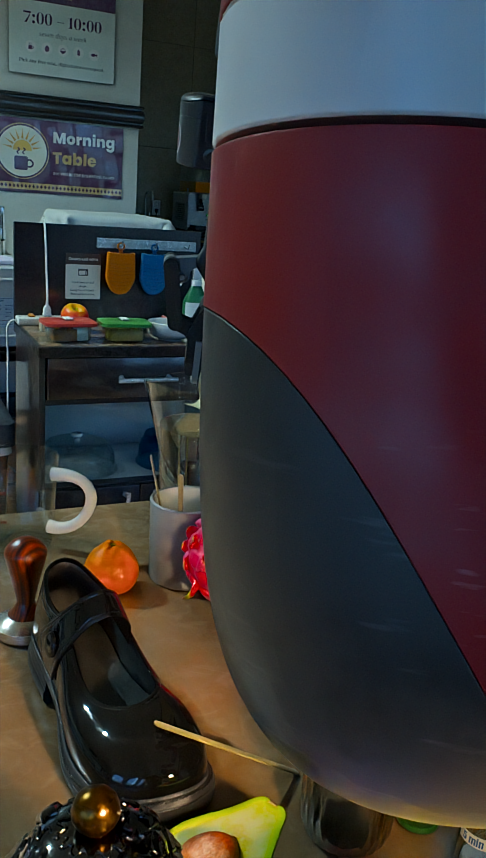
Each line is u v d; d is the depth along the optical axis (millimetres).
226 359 194
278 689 194
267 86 176
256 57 179
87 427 2630
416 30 158
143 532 998
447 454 166
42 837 358
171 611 817
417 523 168
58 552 927
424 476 167
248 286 185
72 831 358
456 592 167
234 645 206
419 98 160
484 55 158
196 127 571
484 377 165
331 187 168
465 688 170
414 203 163
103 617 607
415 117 163
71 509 1051
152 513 854
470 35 157
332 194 168
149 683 642
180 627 788
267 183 178
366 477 170
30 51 3929
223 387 196
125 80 4170
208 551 214
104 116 4155
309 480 176
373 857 528
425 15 158
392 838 545
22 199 4125
